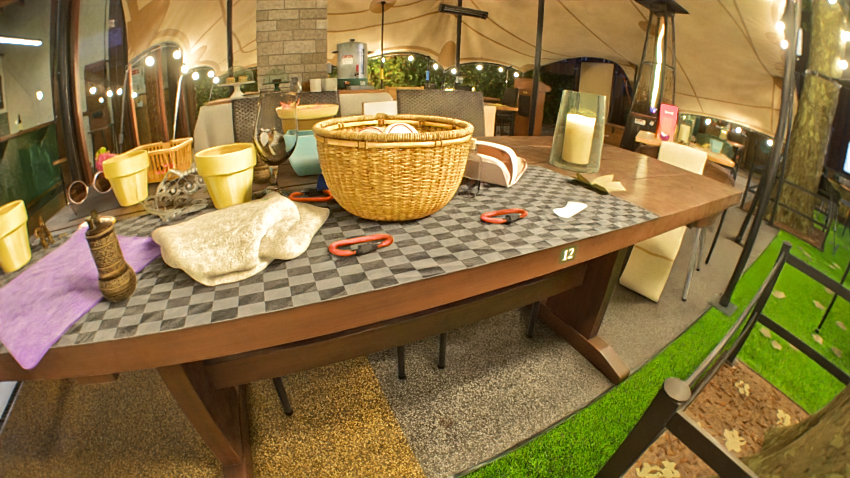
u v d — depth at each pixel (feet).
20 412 1.788
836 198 8.728
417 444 2.929
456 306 3.063
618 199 2.040
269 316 0.951
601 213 1.784
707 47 11.034
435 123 1.836
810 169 7.844
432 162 1.426
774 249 7.114
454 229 1.514
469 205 1.798
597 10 13.743
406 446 2.903
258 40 7.367
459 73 17.874
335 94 3.693
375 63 19.773
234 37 11.596
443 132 1.308
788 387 2.872
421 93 4.096
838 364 2.798
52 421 1.984
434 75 21.876
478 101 4.436
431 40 18.595
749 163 20.977
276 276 1.111
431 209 1.524
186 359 0.870
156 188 2.008
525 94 18.087
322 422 3.077
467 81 23.163
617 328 4.493
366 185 1.351
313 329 1.041
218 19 8.936
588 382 3.613
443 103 4.241
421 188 1.397
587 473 2.552
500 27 18.244
